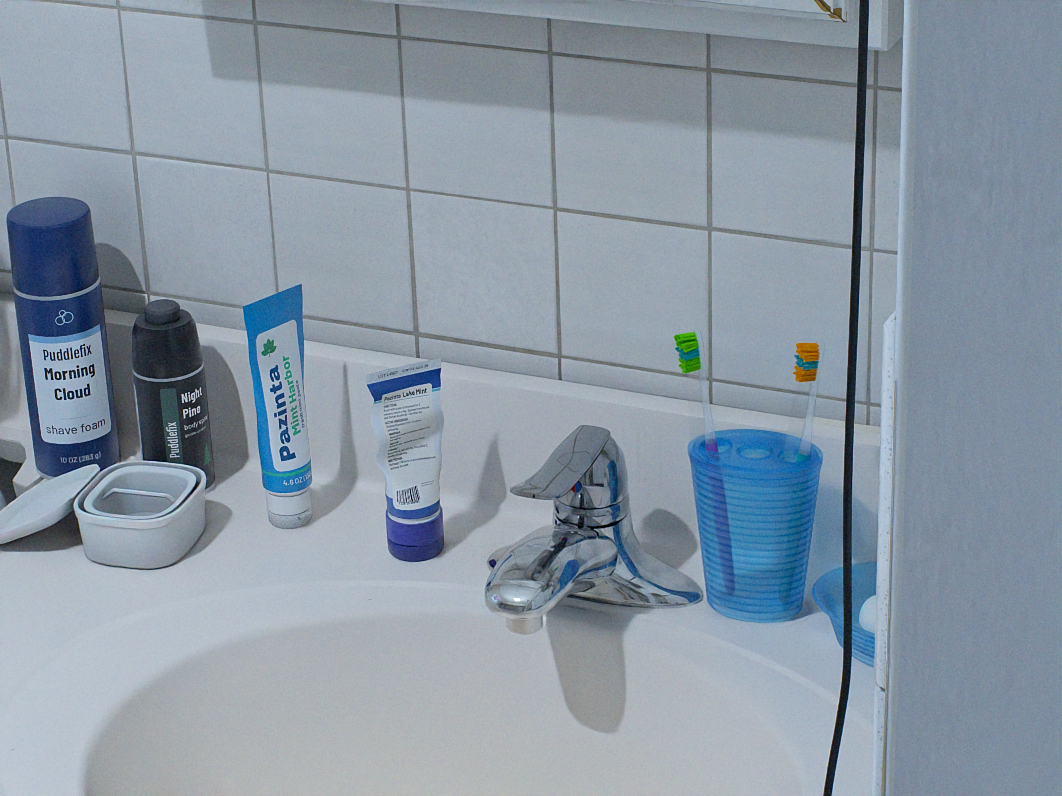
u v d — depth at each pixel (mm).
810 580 1762
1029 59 853
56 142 1930
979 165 876
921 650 964
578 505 1723
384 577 1786
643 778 1708
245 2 1810
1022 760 965
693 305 1761
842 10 1527
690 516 1806
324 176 1843
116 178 1920
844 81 1648
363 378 1874
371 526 1854
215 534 1851
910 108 877
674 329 1774
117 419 1987
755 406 1773
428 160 1801
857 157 1125
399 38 1771
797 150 1681
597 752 1730
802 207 1696
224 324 1933
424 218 1822
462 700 1761
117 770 1643
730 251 1732
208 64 1844
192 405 1873
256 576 1794
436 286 1841
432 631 1756
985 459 920
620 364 1805
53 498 1888
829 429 1744
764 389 1765
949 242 892
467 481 1873
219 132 1864
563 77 1730
